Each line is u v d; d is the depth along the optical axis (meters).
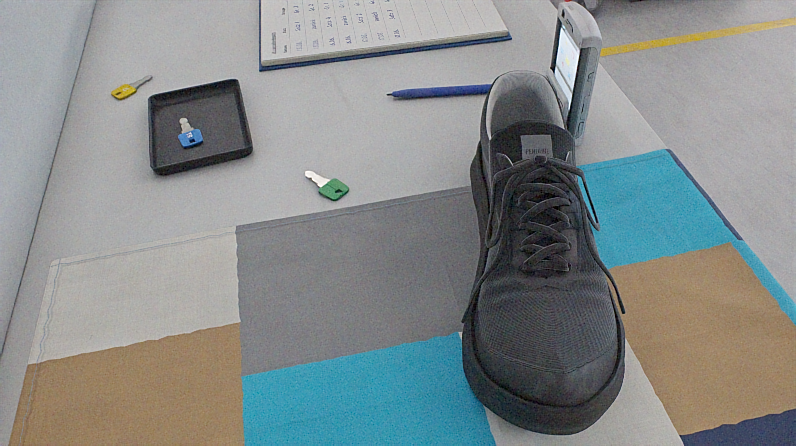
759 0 2.545
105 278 0.519
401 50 0.736
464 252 0.519
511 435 0.409
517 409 0.384
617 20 2.491
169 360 0.461
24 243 0.542
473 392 0.431
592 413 0.381
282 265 0.519
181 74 0.729
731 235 0.515
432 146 0.617
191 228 0.555
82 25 0.795
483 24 0.752
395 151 0.615
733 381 0.428
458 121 0.643
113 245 0.545
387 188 0.579
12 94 0.571
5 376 0.460
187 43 0.777
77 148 0.642
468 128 0.634
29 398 0.445
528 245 0.427
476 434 0.411
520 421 0.387
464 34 0.738
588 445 0.402
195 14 0.827
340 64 0.727
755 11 2.488
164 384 0.448
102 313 0.494
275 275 0.512
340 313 0.483
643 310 0.471
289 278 0.509
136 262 0.529
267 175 0.599
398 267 0.512
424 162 0.601
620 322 0.435
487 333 0.414
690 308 0.471
